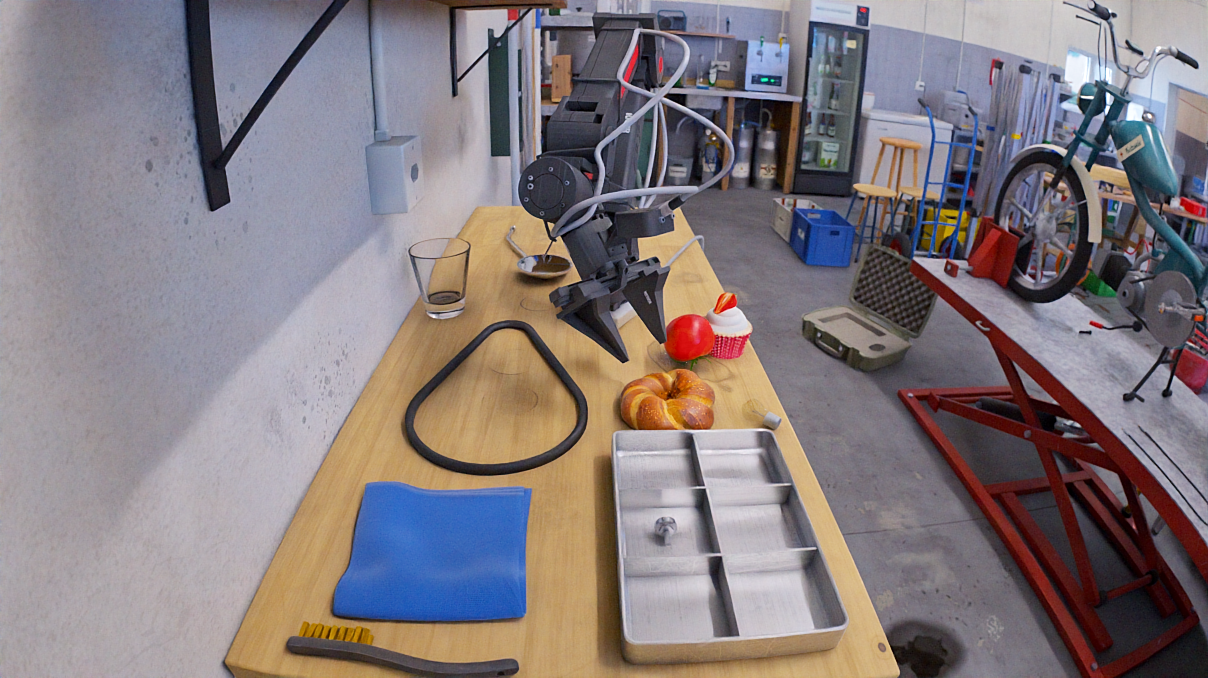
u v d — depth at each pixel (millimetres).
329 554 446
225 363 391
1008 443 1953
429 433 604
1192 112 5195
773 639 359
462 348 770
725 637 359
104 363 260
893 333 2596
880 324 2680
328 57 539
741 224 4374
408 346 772
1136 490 1366
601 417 638
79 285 238
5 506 172
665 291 950
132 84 263
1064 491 1391
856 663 360
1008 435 1998
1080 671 1035
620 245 629
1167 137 4715
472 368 725
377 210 704
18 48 161
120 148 262
